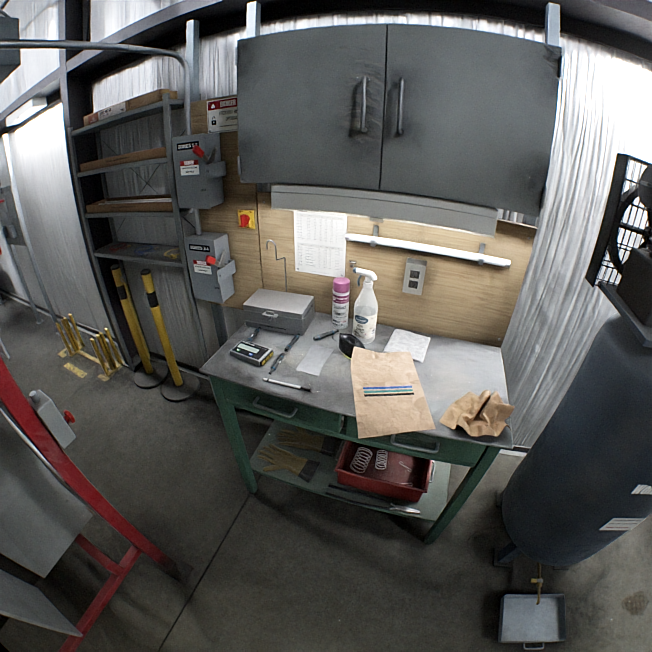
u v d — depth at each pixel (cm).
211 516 140.3
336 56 67.3
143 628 83.9
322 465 151.1
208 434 186.2
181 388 213.0
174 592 102.6
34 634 62.7
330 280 129.2
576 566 104.7
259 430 191.9
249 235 132.1
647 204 47.6
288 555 126.4
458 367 109.5
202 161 108.9
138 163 129.2
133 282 208.1
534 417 157.9
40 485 69.4
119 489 144.0
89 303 247.5
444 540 131.5
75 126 141.5
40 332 267.4
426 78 64.3
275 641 90.0
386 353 115.0
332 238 119.4
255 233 130.7
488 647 81.7
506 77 57.4
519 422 163.3
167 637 83.3
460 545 128.1
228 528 135.8
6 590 40.4
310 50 68.0
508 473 161.8
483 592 105.2
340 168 84.2
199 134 103.2
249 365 108.7
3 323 278.5
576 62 72.2
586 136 85.6
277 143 85.4
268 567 120.4
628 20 47.6
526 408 156.8
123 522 85.2
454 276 111.6
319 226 118.5
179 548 122.4
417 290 113.0
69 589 87.8
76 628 57.9
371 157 80.0
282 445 160.6
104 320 251.7
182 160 111.0
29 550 60.1
